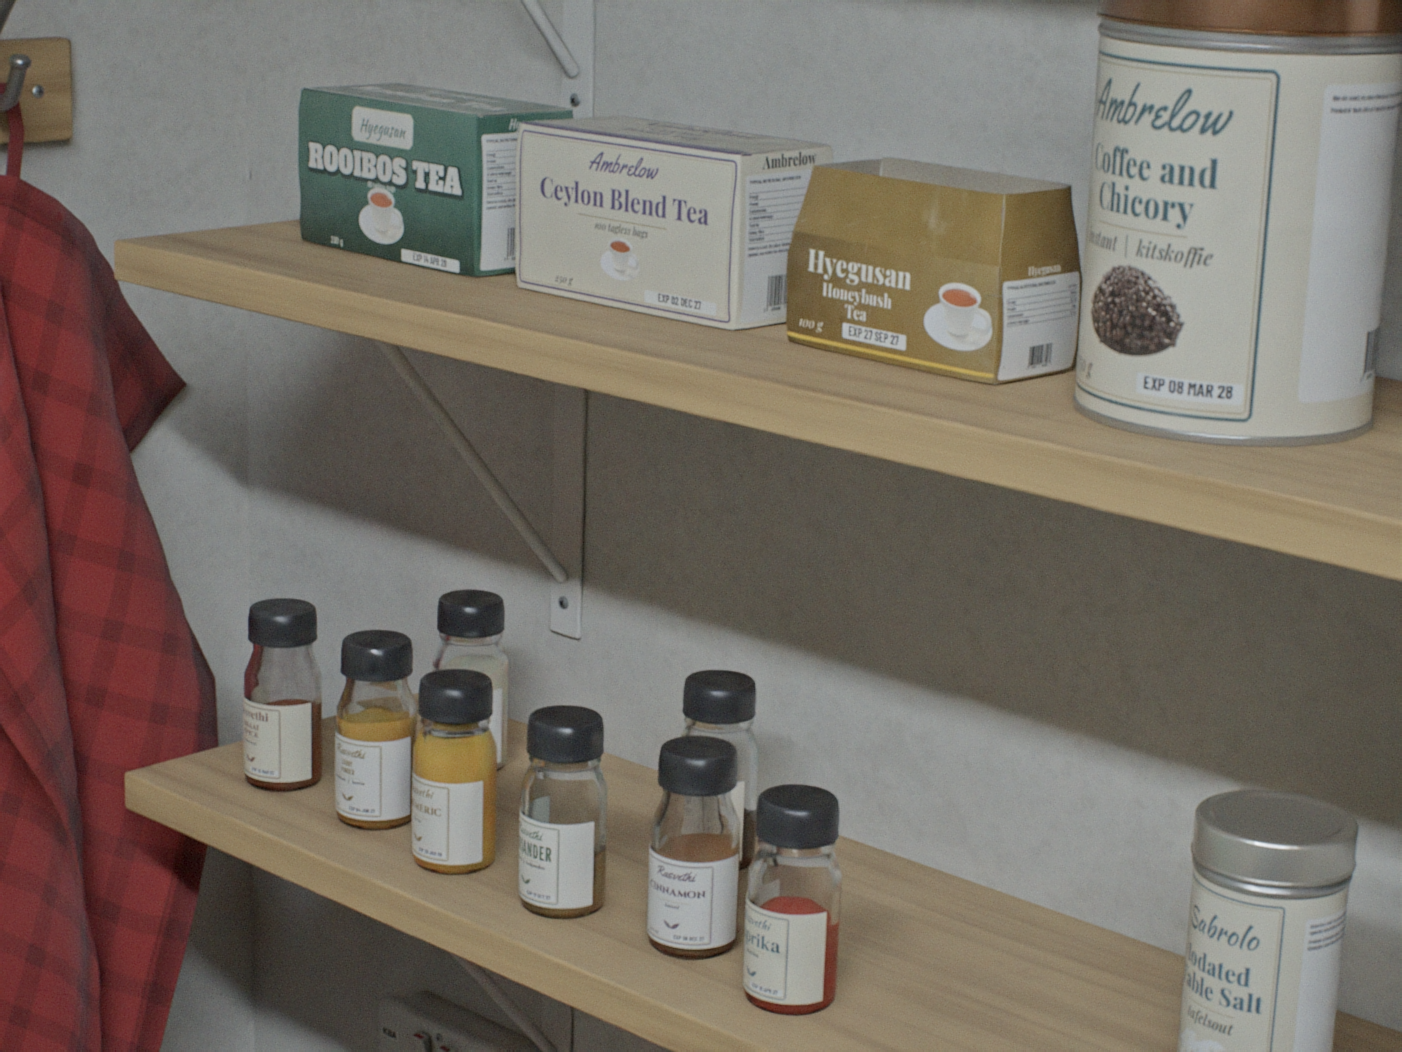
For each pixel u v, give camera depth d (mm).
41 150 1640
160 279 1449
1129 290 1086
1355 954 1284
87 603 1609
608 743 1610
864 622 1459
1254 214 1055
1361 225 1071
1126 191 1080
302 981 1857
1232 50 1041
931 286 1185
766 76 1443
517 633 1649
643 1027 1287
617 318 1296
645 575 1566
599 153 1310
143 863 1640
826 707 1488
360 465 1724
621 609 1584
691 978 1304
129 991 1658
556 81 1550
